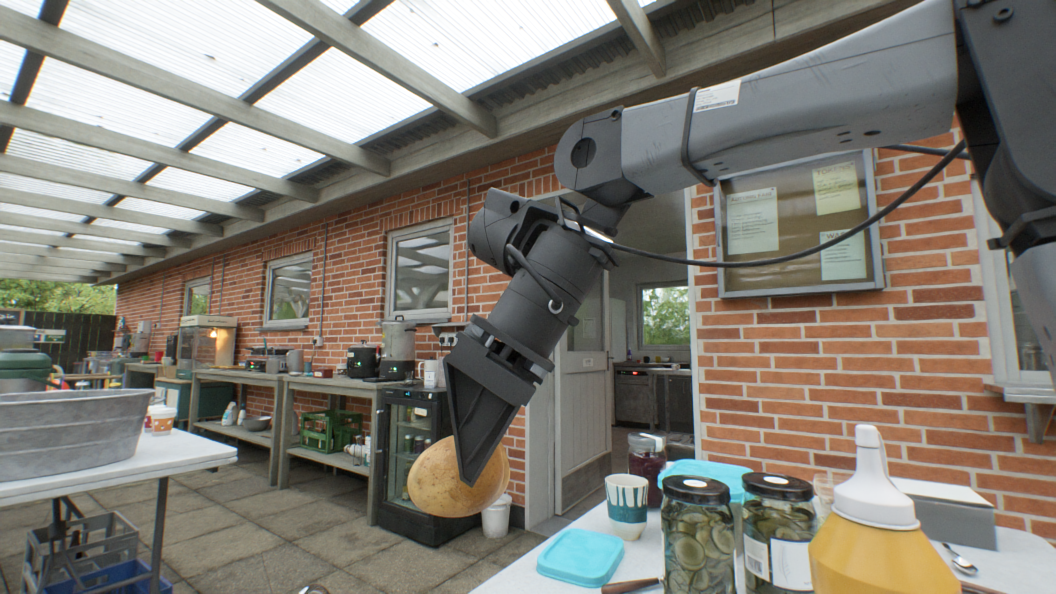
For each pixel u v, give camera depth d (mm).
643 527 776
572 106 2225
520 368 345
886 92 209
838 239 339
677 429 5716
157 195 3537
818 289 1801
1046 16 170
